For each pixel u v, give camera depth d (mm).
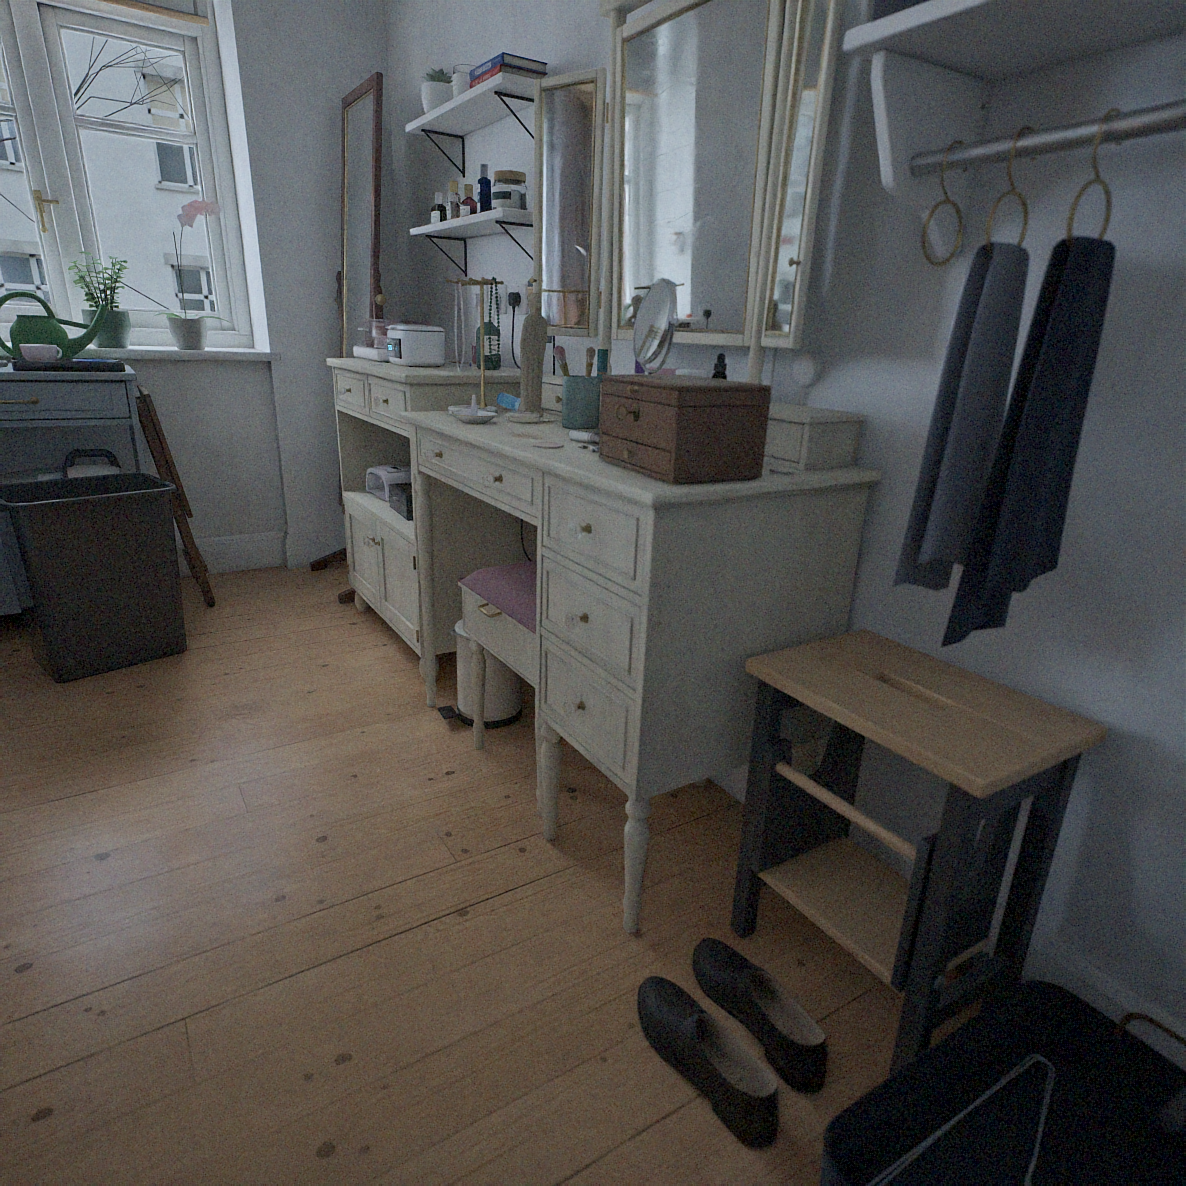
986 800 918
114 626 2132
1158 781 985
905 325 1186
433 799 1634
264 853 1456
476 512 2058
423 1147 954
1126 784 1017
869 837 1377
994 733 962
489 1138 967
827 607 1292
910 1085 980
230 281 2971
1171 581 939
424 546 1871
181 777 1684
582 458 1253
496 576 1632
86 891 1351
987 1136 990
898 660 1166
